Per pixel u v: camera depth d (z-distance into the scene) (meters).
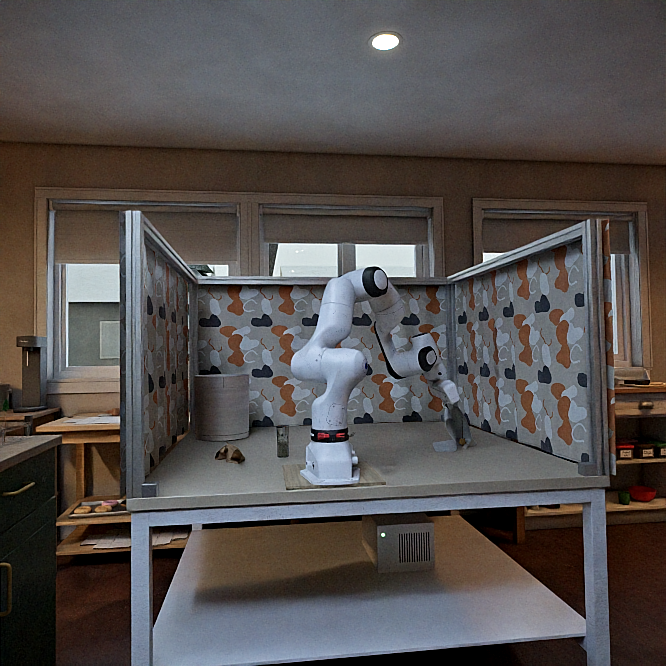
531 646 1.982
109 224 3.376
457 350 2.875
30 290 3.249
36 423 3.226
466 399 2.771
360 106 2.860
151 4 2.000
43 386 3.127
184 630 1.684
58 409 3.201
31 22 2.097
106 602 2.385
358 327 2.854
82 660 1.935
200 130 3.137
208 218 3.464
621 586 2.467
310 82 2.597
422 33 2.209
